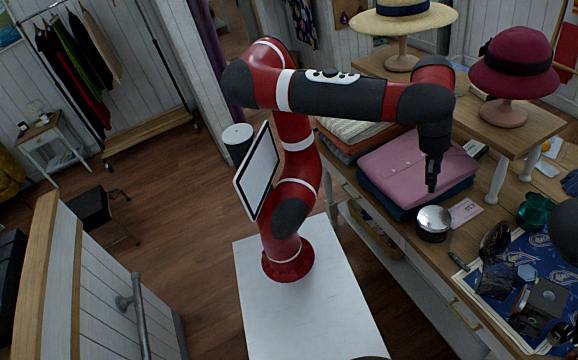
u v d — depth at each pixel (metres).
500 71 0.744
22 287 0.760
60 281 0.873
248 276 1.184
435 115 0.565
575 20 1.898
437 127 0.698
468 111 0.946
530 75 0.712
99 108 2.773
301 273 1.137
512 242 0.878
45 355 0.666
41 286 0.755
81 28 2.439
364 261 1.802
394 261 1.558
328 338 0.968
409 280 1.473
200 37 2.055
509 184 1.023
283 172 0.997
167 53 3.084
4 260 0.910
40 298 0.729
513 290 0.784
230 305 1.779
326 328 0.991
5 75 2.522
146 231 2.337
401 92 0.559
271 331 1.020
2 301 0.802
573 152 1.055
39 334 0.663
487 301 0.782
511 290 0.785
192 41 1.965
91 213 1.937
